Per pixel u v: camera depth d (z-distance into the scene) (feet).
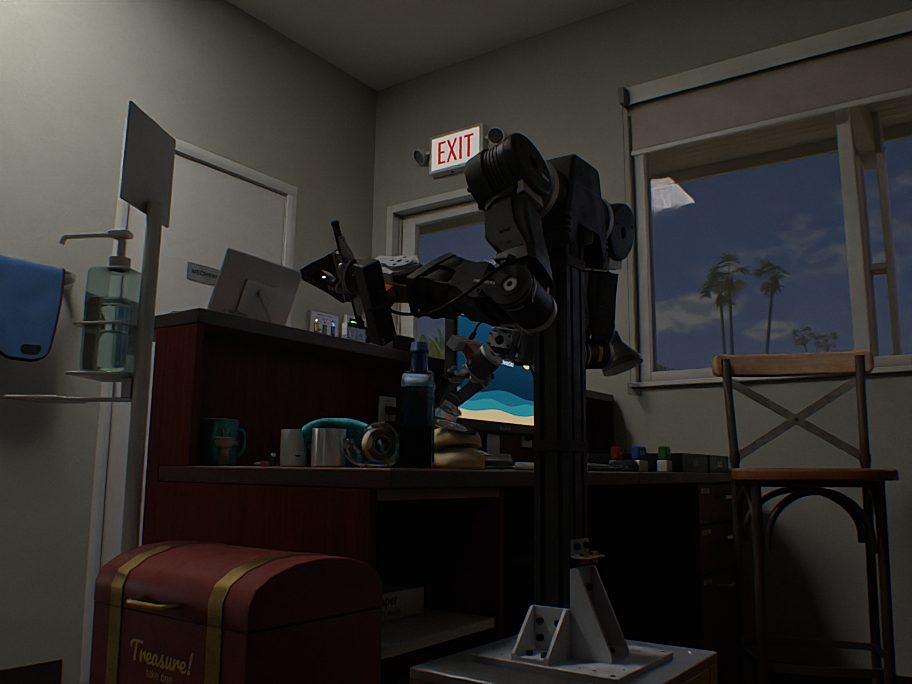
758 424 9.206
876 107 16.387
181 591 3.290
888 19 8.760
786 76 9.463
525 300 3.179
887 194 16.568
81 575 8.608
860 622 8.276
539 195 3.608
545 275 3.356
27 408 8.283
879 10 9.030
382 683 4.161
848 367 7.393
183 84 10.329
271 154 11.547
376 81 13.400
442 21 11.564
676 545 8.008
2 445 8.031
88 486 8.776
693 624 7.791
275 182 11.568
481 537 4.977
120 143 9.480
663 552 8.077
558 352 3.909
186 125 10.319
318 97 12.492
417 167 12.935
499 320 3.465
